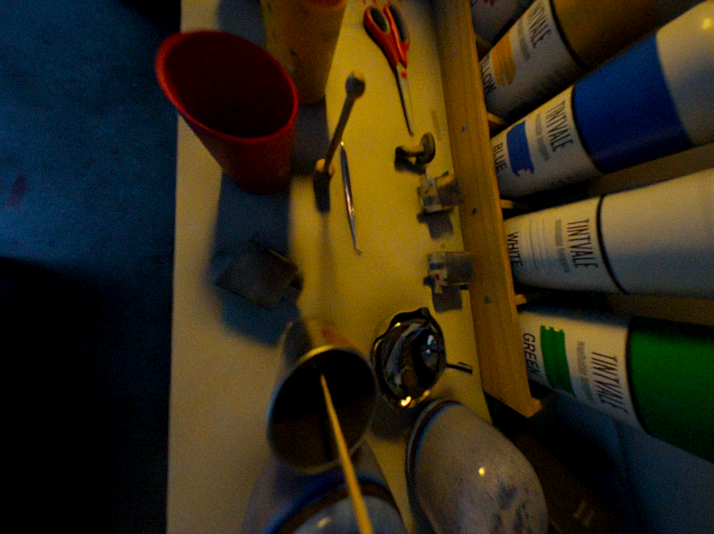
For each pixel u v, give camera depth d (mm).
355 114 218
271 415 79
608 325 166
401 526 102
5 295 646
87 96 787
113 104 816
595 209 162
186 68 97
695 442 122
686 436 125
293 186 180
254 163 113
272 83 117
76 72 783
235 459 139
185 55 94
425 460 164
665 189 135
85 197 749
